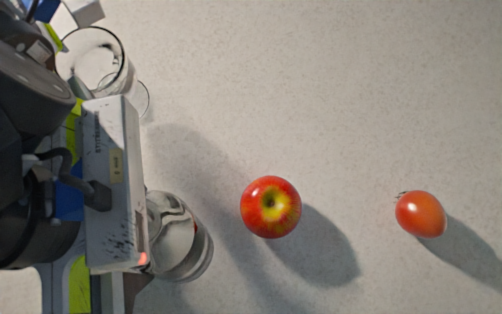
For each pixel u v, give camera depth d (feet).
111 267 0.739
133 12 2.150
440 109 2.052
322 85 2.074
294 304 1.864
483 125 2.037
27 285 1.875
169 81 2.075
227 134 2.021
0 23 0.948
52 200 0.821
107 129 0.774
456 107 2.055
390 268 1.898
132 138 0.798
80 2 1.133
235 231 1.928
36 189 0.833
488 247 1.919
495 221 1.943
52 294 0.913
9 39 0.933
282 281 1.884
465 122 2.039
